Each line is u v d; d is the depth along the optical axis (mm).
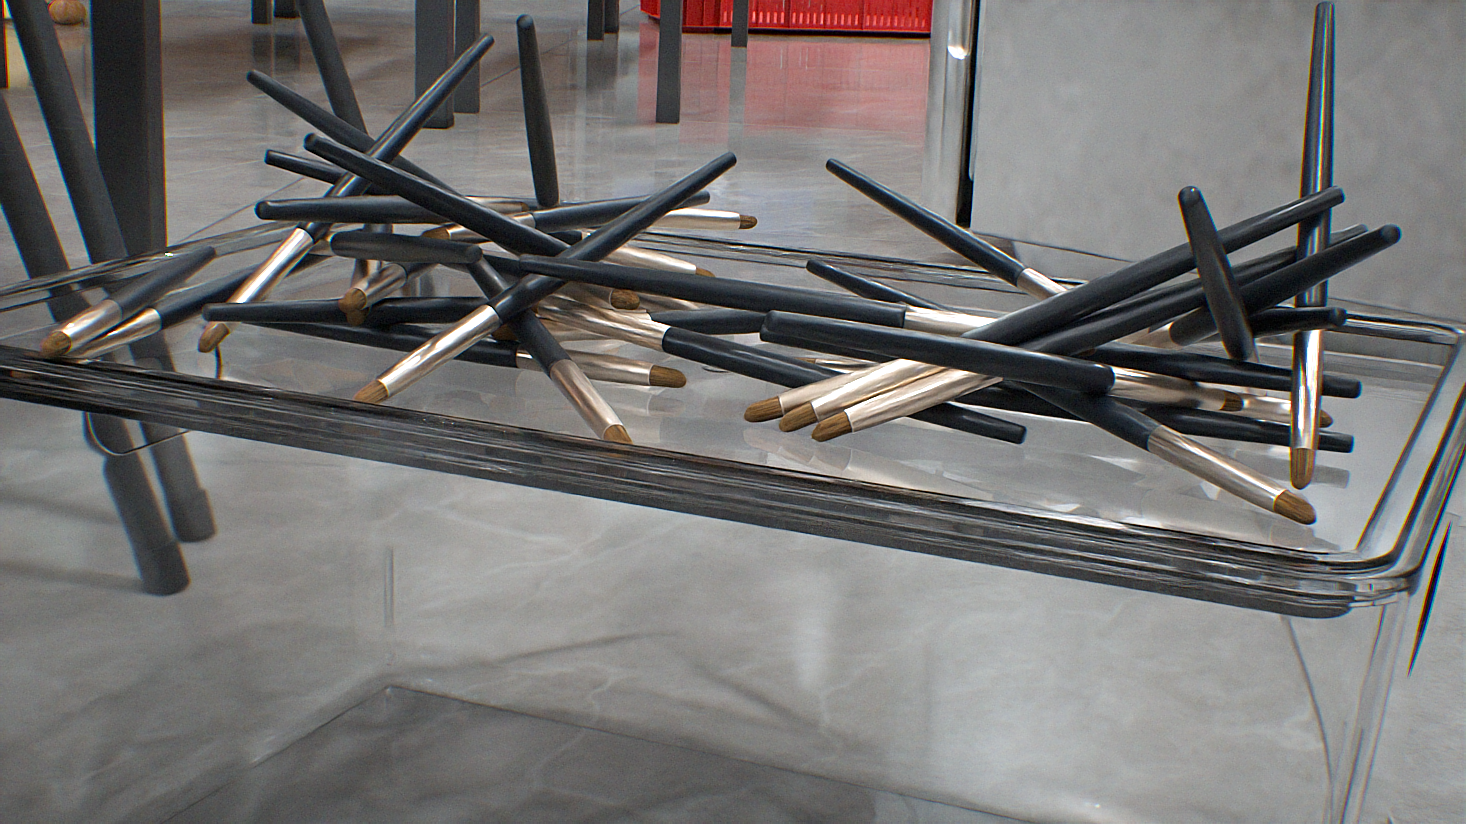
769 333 644
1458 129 1485
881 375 593
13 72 2966
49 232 941
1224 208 1620
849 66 3548
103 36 1539
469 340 620
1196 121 1624
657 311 684
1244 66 1589
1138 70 1651
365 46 3540
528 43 659
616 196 2132
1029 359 567
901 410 588
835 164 827
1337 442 589
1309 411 566
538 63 672
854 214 2084
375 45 3564
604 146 2482
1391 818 795
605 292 632
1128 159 1670
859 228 2007
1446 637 987
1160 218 1659
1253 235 594
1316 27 639
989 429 593
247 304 637
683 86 3144
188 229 1860
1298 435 564
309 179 2156
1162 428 568
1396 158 1519
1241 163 1604
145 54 1543
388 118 2648
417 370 607
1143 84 1650
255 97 2801
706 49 3743
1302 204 595
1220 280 538
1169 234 1656
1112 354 620
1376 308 1583
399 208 646
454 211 632
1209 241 514
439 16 2536
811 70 3456
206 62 3196
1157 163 1653
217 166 2215
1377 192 1533
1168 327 626
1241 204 1609
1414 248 1521
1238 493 544
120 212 1571
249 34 3664
